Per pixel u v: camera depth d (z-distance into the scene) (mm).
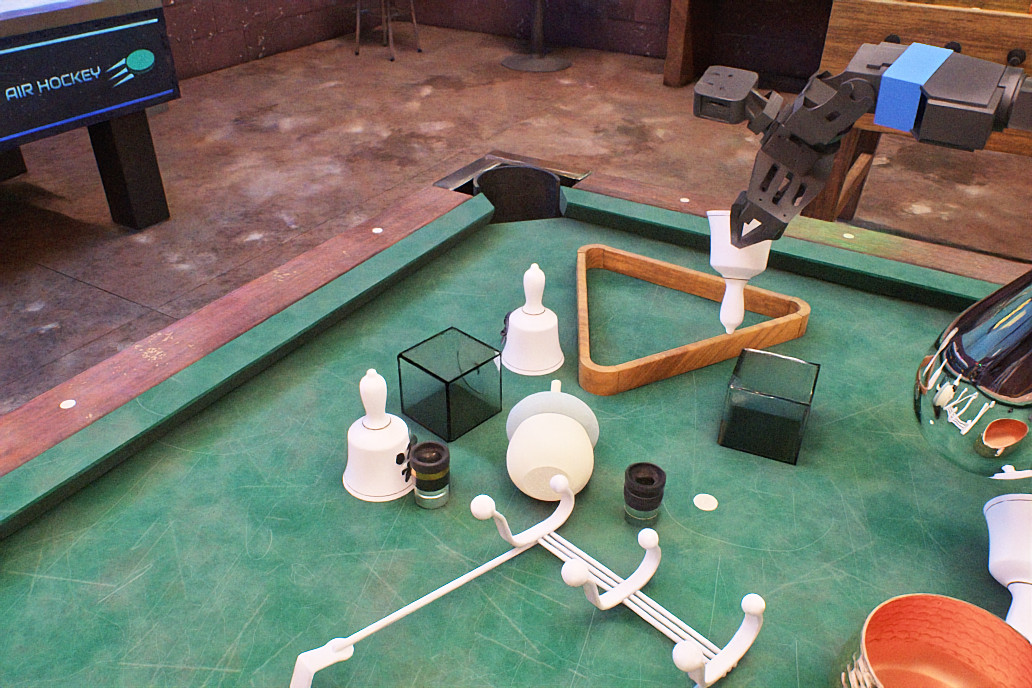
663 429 874
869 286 1125
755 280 1159
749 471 819
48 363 2325
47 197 3331
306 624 658
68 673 619
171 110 4329
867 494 792
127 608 670
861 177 2926
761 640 650
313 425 874
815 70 4909
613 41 5471
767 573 708
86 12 2603
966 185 3531
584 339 963
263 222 3145
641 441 857
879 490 797
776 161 734
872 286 1121
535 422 755
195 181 3492
